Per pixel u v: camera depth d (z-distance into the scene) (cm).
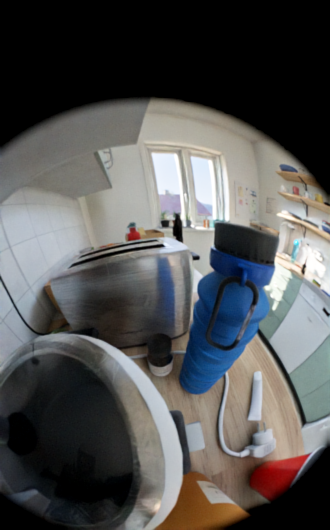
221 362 10.5
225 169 58.9
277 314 82.4
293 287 57.8
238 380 19.0
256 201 79.8
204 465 10.0
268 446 6.5
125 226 113.7
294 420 7.9
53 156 6.6
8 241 19.6
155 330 24.9
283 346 76.3
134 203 97.1
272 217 74.8
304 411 31.9
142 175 75.2
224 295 7.4
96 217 102.1
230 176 64.7
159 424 6.0
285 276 61.8
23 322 27.4
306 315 47.9
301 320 53.8
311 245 38.2
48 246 40.4
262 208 81.6
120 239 123.0
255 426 11.8
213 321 7.7
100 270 16.4
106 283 17.5
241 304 6.7
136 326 23.6
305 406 33.2
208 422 15.3
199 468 9.8
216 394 18.4
